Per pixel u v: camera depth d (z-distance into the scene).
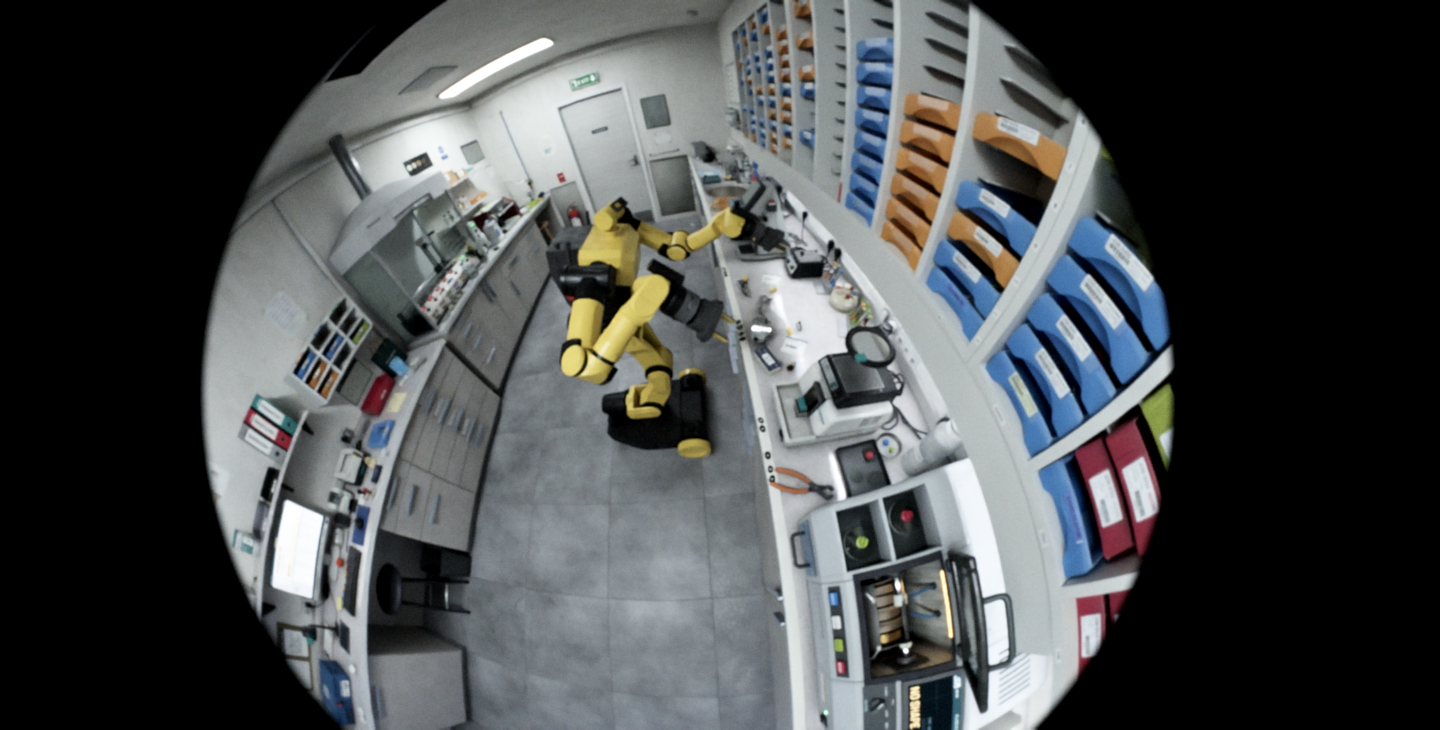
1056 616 0.109
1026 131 0.106
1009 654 0.116
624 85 2.196
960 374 0.382
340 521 0.816
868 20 0.219
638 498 1.738
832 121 0.586
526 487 1.879
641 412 1.710
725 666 1.114
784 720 0.613
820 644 0.450
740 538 1.514
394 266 1.563
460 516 1.579
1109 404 0.101
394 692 0.507
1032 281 0.195
